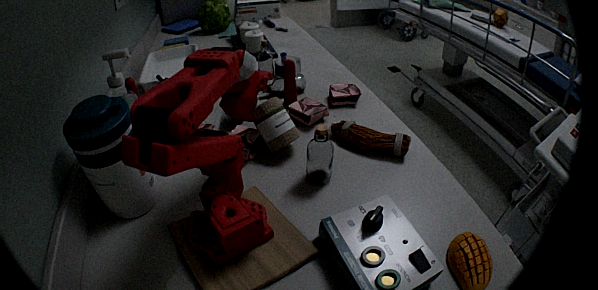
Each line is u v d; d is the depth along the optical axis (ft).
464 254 0.814
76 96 1.440
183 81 0.854
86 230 1.072
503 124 4.485
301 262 0.977
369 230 0.974
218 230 0.888
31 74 0.954
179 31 3.899
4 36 0.725
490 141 4.319
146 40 3.297
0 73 0.699
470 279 0.697
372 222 0.941
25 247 0.590
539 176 2.946
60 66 1.265
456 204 1.133
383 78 8.685
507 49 3.607
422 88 6.579
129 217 1.201
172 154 0.651
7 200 0.595
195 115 0.722
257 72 1.299
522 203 1.951
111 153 1.036
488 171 4.624
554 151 1.360
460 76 6.246
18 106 0.820
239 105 1.238
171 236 1.137
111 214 1.221
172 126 0.661
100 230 1.115
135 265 0.967
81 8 1.576
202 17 3.627
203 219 1.120
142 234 1.132
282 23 3.992
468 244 0.841
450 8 6.063
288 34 3.535
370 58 10.109
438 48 10.864
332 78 2.429
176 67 2.840
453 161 5.138
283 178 1.466
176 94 0.847
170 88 0.826
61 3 1.275
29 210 0.722
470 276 0.722
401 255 0.848
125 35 2.625
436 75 6.363
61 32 1.288
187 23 4.200
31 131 0.899
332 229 1.014
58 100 1.207
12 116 0.764
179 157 0.683
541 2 7.065
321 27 13.644
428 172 1.372
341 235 0.983
